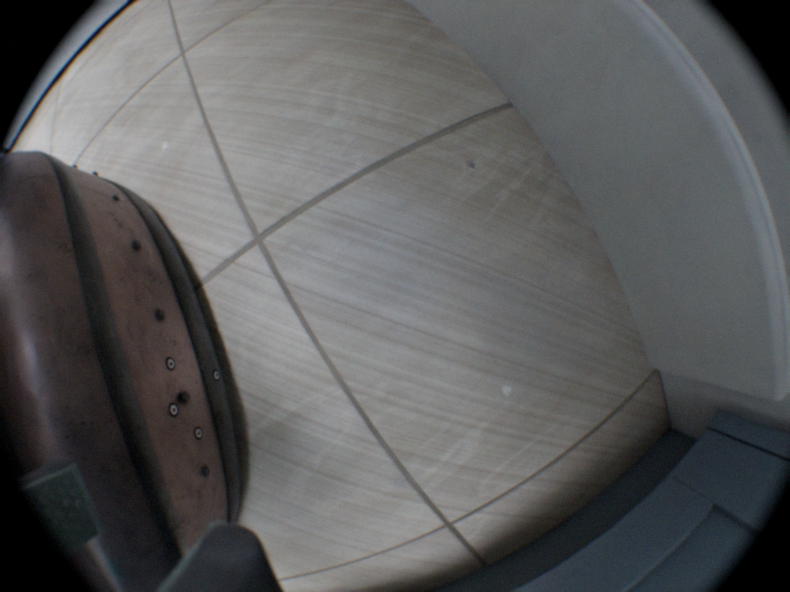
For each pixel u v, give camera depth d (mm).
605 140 182
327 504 252
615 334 262
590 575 127
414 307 254
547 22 144
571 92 180
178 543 112
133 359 128
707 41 57
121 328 125
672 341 213
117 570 62
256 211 248
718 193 108
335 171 251
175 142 244
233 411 249
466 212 255
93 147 236
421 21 253
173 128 243
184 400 163
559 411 260
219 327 248
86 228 113
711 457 133
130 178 241
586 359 260
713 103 79
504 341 257
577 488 262
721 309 141
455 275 255
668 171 141
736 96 63
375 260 253
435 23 251
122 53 234
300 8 247
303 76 249
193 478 152
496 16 179
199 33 241
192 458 157
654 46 88
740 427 125
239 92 246
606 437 262
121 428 101
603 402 262
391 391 254
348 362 252
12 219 59
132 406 114
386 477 254
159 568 89
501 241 257
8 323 53
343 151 251
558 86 187
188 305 204
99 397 94
